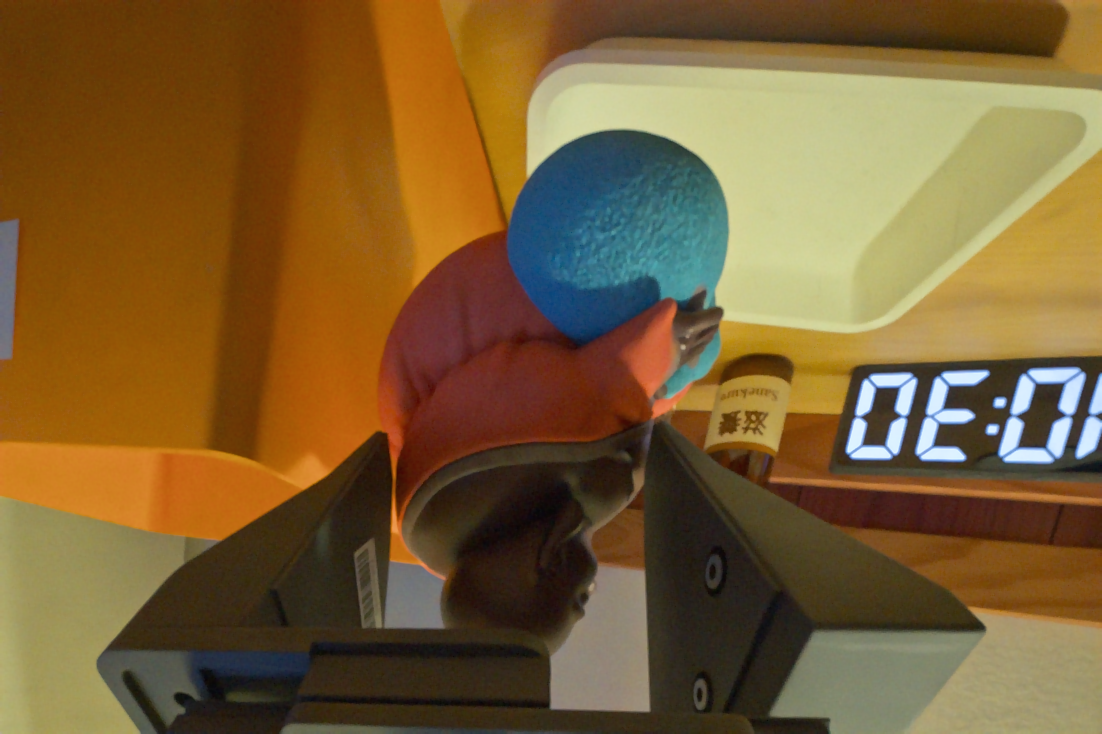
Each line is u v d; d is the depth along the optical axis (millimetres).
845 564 69
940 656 61
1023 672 368
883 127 174
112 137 121
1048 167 158
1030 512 353
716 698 85
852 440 321
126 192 121
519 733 53
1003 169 171
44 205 130
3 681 474
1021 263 220
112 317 125
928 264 208
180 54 113
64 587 507
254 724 65
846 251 229
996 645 373
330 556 94
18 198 133
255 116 111
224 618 70
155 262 120
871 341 292
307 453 141
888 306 234
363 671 63
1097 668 352
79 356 130
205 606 73
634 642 472
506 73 181
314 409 140
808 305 248
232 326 117
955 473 301
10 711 485
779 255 238
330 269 135
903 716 69
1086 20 137
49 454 299
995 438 289
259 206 114
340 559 99
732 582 78
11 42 130
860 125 175
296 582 82
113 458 335
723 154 195
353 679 62
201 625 70
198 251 116
